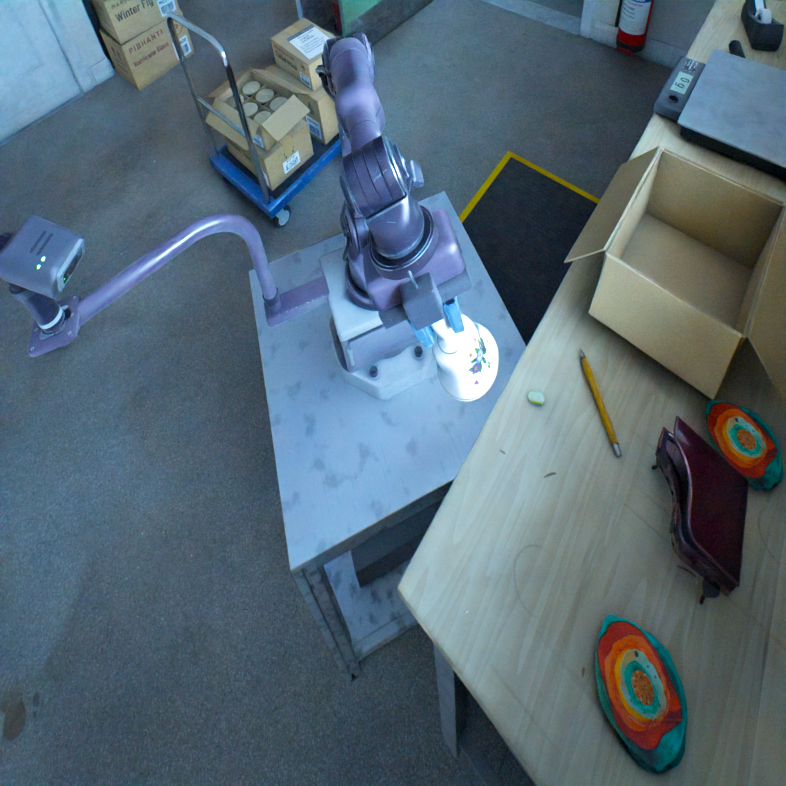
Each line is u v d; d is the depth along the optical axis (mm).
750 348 866
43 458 1767
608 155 2430
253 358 1926
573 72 2877
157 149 2799
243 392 1842
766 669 625
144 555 1547
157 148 2805
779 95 1197
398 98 2882
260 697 1321
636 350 880
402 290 477
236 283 2160
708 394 758
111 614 1466
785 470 750
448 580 699
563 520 731
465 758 1221
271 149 2199
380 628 1266
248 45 3423
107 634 1439
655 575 684
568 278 986
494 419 829
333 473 956
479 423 989
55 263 598
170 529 1583
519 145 2536
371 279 488
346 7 2972
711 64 1297
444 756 1226
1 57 2862
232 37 3514
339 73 598
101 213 2517
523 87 2834
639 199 935
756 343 723
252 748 1268
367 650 1244
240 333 2001
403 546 1280
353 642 1246
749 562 687
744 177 1106
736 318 896
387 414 1017
